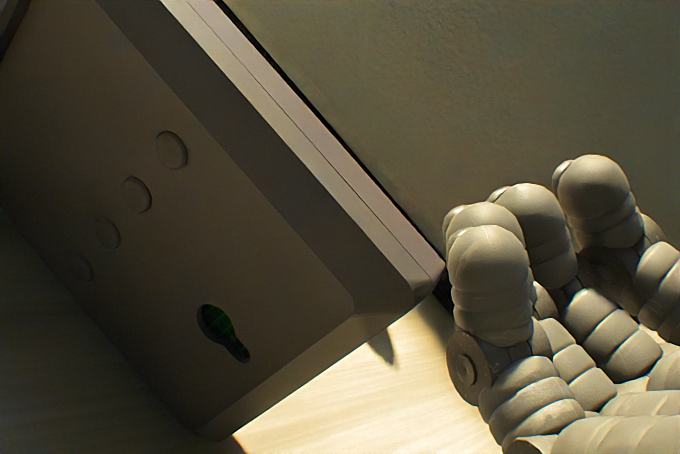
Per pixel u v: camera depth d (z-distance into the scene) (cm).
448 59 27.1
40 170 13.5
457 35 26.9
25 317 13.9
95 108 12.2
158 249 12.8
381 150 28.4
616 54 25.1
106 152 12.5
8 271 14.3
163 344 13.7
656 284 15.6
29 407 12.5
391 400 21.6
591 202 15.7
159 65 11.3
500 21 26.3
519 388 12.0
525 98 26.4
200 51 11.3
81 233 13.6
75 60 12.0
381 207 11.8
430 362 25.1
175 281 12.9
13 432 12.0
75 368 13.9
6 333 13.3
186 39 11.3
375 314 11.4
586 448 10.5
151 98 11.5
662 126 24.9
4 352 12.9
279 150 11.3
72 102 12.4
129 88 11.7
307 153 11.4
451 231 14.4
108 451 13.2
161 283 13.1
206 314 13.8
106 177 12.7
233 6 30.0
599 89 25.5
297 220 11.2
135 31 11.3
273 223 11.4
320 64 28.8
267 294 12.0
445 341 27.1
